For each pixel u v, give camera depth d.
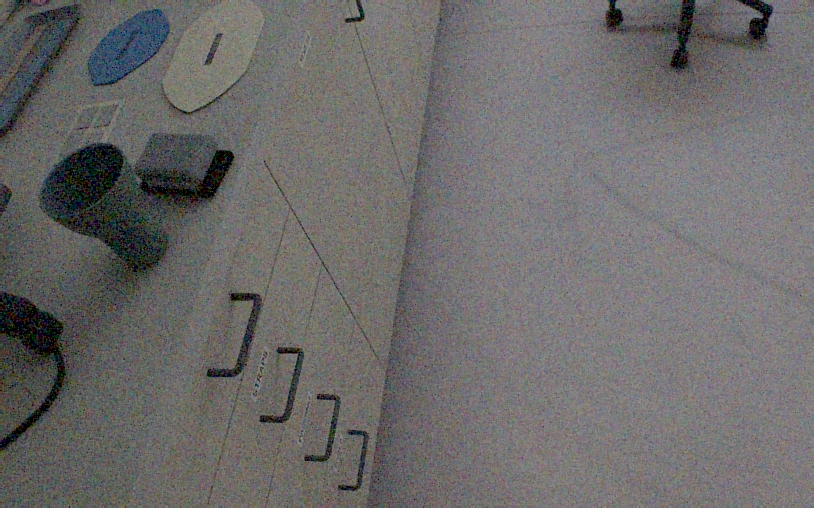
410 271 1.695
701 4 2.051
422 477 1.383
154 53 0.895
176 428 0.593
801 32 1.892
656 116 1.818
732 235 1.553
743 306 1.445
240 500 0.776
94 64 0.914
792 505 1.188
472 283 1.633
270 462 0.859
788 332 1.386
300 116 0.974
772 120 1.724
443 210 1.789
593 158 1.780
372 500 1.378
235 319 0.771
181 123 0.792
